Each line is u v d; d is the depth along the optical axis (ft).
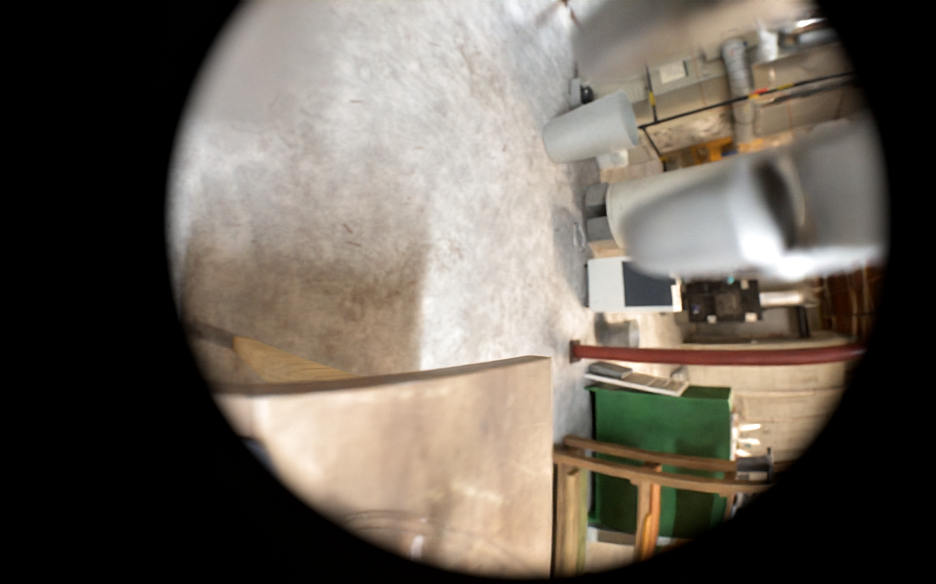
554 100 7.941
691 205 0.218
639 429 5.973
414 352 3.624
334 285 3.009
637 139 6.896
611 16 0.247
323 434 0.407
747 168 0.197
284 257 2.669
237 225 2.383
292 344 2.591
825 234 0.172
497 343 4.820
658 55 0.255
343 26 3.440
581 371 6.882
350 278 3.157
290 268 2.697
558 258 6.820
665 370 13.076
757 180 0.196
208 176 2.226
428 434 0.550
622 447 5.311
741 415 13.874
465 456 0.608
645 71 8.120
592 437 6.854
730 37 6.409
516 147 6.138
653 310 6.543
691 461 4.546
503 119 5.920
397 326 3.506
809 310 17.662
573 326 6.894
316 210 2.976
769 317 18.931
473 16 5.635
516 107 6.373
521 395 0.787
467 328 4.370
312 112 3.055
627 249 0.270
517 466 0.727
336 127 3.259
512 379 0.770
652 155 11.304
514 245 5.579
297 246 2.779
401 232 3.754
